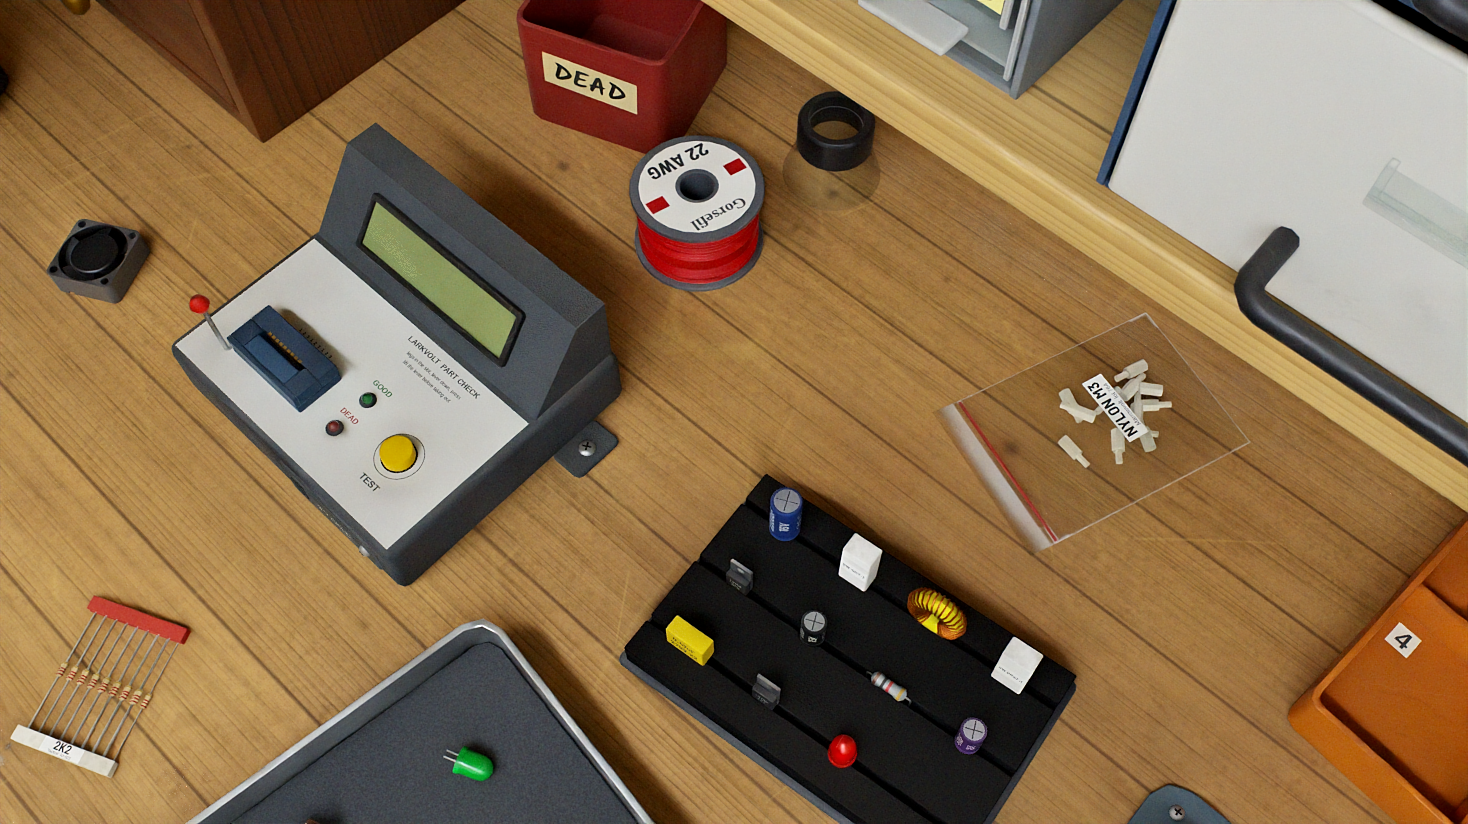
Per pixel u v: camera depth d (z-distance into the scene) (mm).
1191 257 386
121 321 614
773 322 614
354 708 500
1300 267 358
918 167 660
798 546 541
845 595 531
